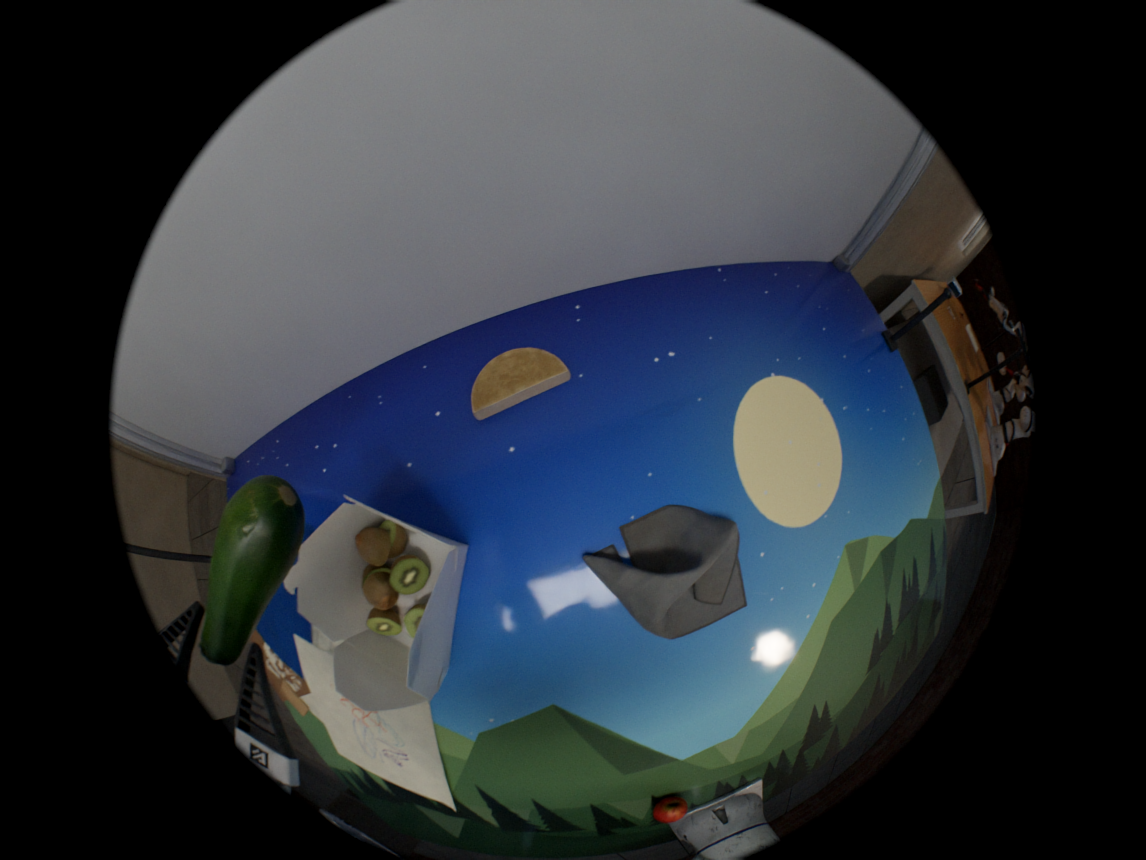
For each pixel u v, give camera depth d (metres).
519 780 0.219
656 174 0.261
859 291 0.474
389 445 0.390
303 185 0.117
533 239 0.325
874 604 0.269
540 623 0.318
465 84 0.107
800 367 0.407
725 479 0.362
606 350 0.420
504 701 0.280
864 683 0.203
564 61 0.104
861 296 0.469
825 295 0.460
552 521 0.356
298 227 0.153
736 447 0.374
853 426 0.373
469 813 0.161
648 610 0.280
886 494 0.331
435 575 0.337
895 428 0.366
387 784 0.166
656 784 0.205
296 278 0.204
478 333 0.436
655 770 0.221
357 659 0.223
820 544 0.323
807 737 0.187
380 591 0.277
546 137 0.190
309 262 0.199
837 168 0.202
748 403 0.391
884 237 0.417
